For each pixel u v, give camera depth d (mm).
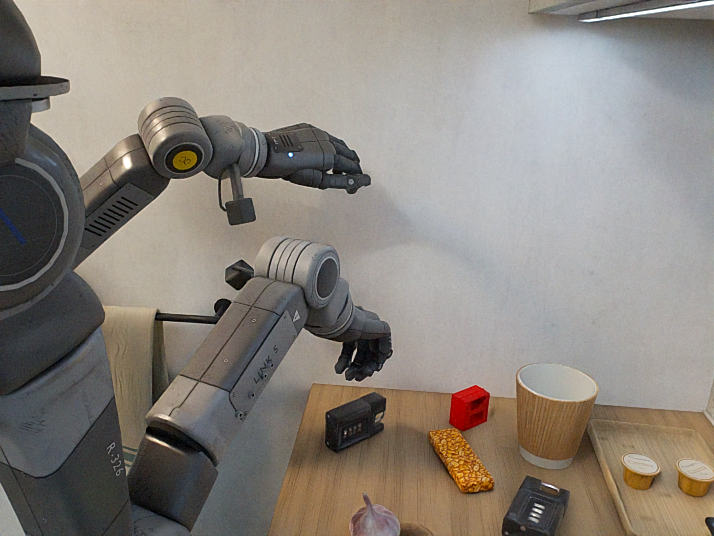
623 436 912
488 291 957
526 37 839
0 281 306
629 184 890
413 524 733
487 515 752
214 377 534
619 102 856
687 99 849
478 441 893
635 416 971
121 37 880
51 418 368
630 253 922
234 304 591
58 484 384
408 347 998
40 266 322
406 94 875
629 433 917
